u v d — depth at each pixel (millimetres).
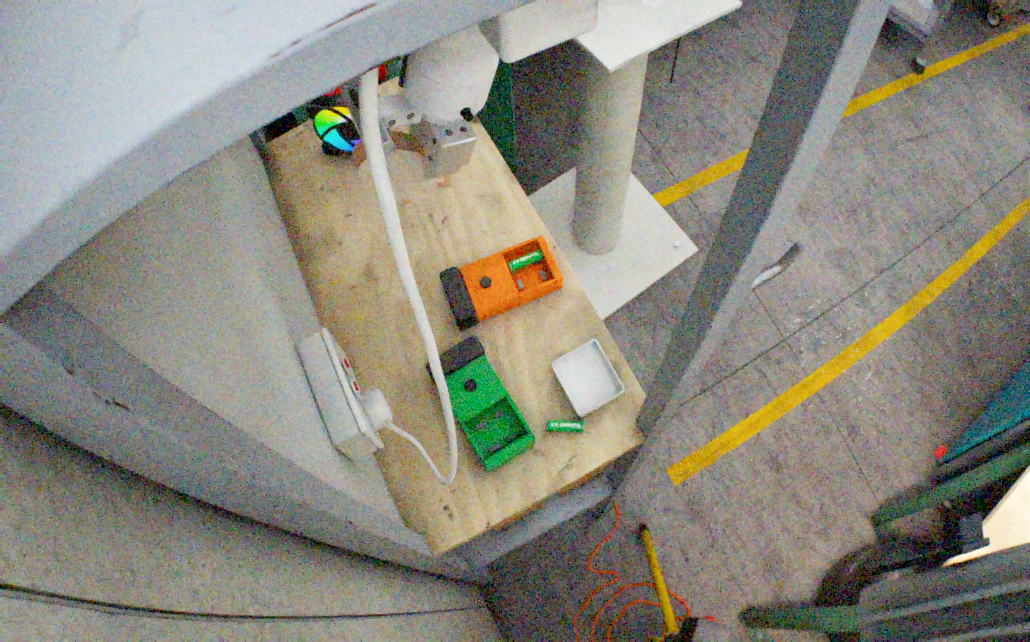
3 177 122
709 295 473
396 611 634
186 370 314
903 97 2129
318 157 1032
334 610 445
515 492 816
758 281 515
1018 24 2335
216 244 494
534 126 2133
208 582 275
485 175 993
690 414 1746
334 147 1017
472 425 840
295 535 449
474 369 846
